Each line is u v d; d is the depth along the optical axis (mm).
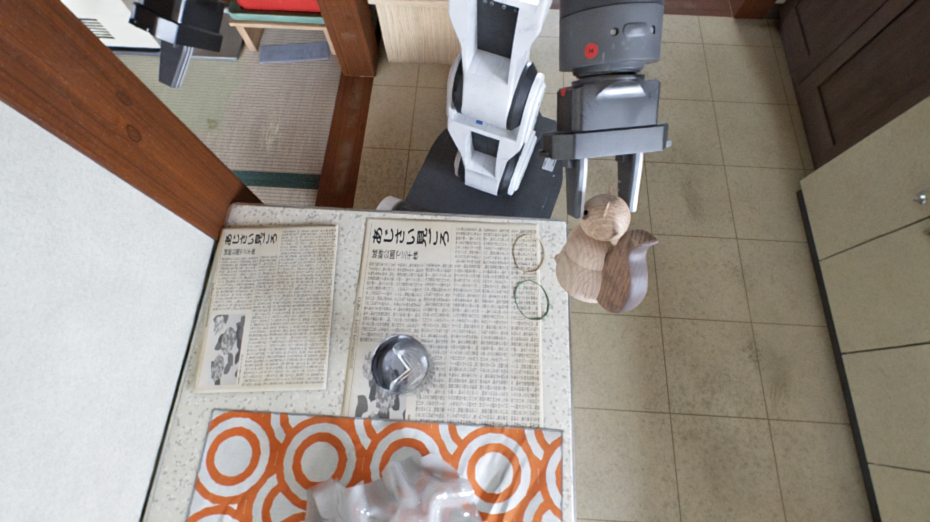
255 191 1515
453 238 700
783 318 1363
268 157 1563
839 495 1193
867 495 1190
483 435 598
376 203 1500
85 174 461
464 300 664
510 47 759
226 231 698
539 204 1311
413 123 1615
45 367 428
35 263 413
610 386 1291
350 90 1667
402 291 668
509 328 650
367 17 1518
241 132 1600
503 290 670
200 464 585
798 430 1250
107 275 496
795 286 1399
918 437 1021
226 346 635
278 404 612
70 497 464
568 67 366
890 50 1254
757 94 1664
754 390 1288
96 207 476
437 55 1665
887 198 1130
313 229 700
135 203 531
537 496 572
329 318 649
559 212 1489
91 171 468
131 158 512
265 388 615
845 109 1396
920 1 1175
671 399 1279
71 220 448
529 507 568
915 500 1020
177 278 615
